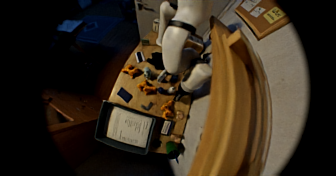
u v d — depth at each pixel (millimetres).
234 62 75
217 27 108
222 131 55
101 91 918
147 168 395
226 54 83
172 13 248
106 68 1009
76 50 756
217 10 348
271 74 94
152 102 402
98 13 1026
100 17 1042
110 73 1027
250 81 88
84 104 403
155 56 453
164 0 356
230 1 240
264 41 108
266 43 103
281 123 55
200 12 86
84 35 844
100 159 268
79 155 152
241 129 56
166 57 163
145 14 494
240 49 75
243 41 62
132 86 381
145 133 343
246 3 136
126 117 329
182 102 461
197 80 199
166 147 335
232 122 52
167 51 147
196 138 287
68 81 555
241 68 81
